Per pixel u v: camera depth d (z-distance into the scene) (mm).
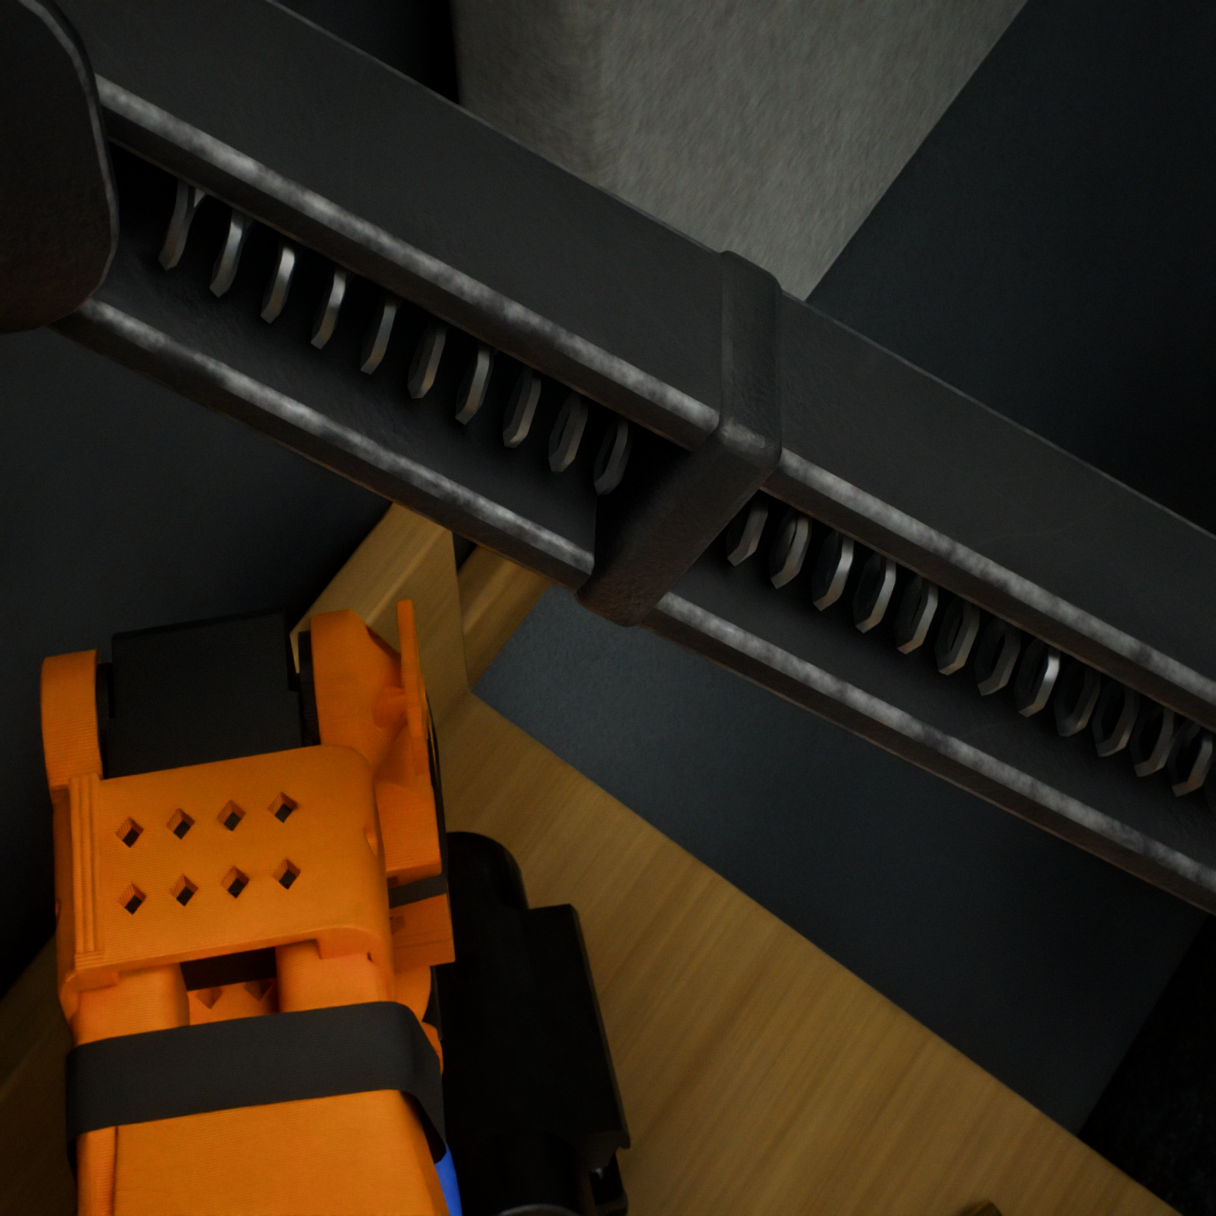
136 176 360
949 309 1111
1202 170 1295
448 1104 731
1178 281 1326
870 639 397
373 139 345
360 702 519
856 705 392
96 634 750
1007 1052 1586
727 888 819
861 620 386
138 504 744
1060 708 402
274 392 358
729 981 805
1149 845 411
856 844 1255
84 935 493
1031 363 1208
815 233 855
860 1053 793
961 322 1126
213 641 522
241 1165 485
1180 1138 1791
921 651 401
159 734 514
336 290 350
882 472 370
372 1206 481
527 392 360
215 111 333
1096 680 394
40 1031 737
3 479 694
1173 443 1414
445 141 351
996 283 1141
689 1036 797
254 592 805
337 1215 480
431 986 591
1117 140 1192
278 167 335
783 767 1149
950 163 1058
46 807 761
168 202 361
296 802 503
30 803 754
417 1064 496
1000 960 1506
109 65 327
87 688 519
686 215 784
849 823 1237
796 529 376
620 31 718
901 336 1082
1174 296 1330
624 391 354
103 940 493
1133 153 1213
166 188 362
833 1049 794
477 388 359
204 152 331
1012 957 1523
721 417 358
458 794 837
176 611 776
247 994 520
